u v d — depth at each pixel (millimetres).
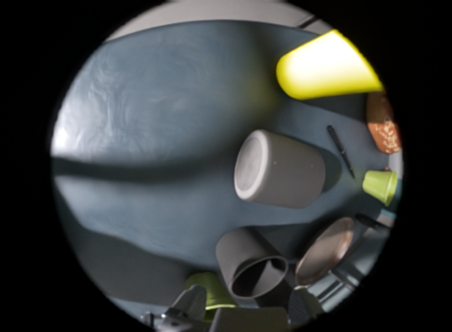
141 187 189
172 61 168
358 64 88
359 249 502
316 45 120
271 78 209
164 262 218
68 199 156
